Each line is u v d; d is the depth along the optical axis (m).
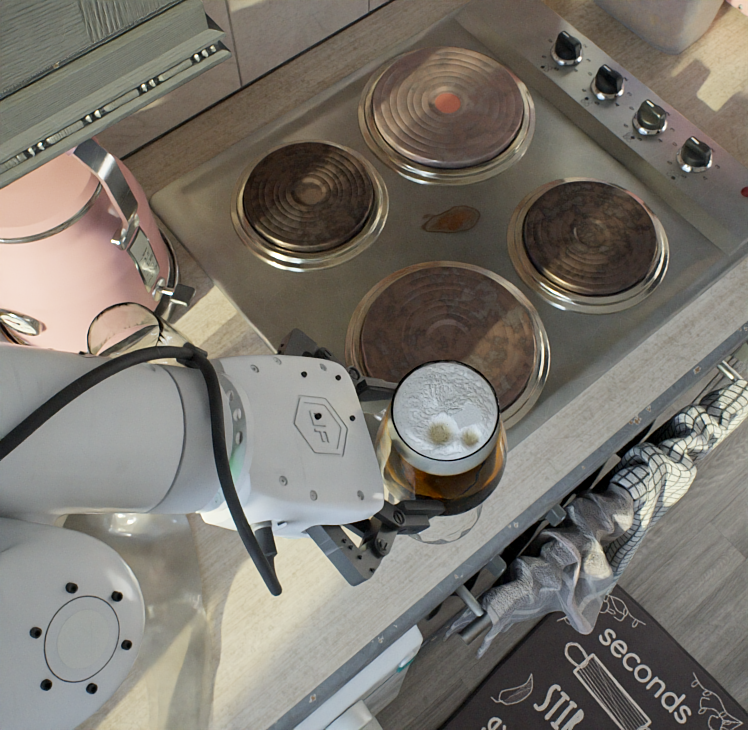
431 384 0.520
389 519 0.508
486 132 1.006
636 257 0.933
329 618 0.791
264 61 1.053
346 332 0.913
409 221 0.977
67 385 0.369
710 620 1.677
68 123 0.483
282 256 0.945
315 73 1.075
